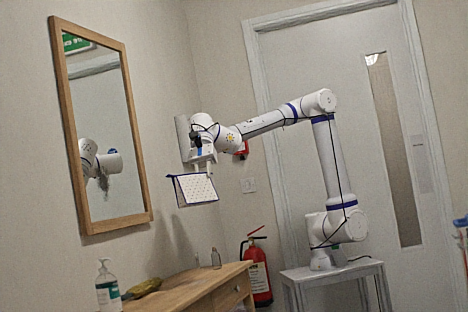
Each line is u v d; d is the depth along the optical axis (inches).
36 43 86.47
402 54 146.41
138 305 86.29
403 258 145.89
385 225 147.02
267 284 146.05
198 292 89.09
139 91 119.33
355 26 149.18
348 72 149.51
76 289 84.78
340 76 149.97
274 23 150.73
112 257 96.63
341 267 126.28
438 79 141.49
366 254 148.03
